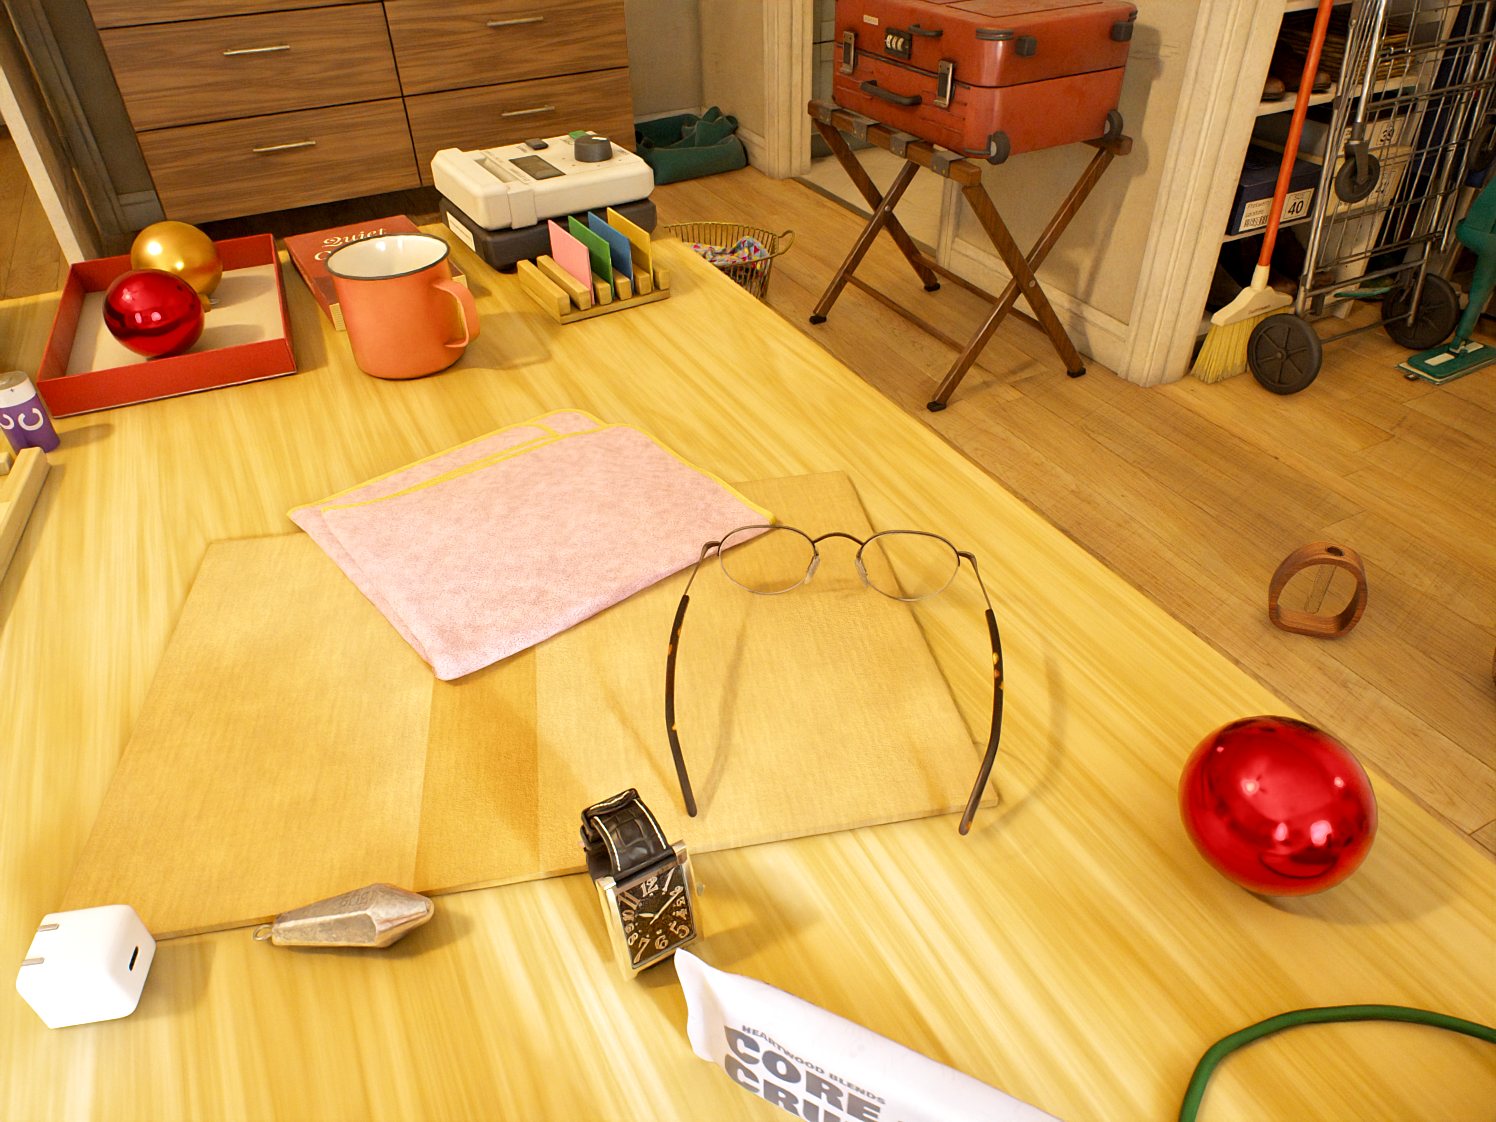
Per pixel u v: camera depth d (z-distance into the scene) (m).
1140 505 1.860
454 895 0.386
